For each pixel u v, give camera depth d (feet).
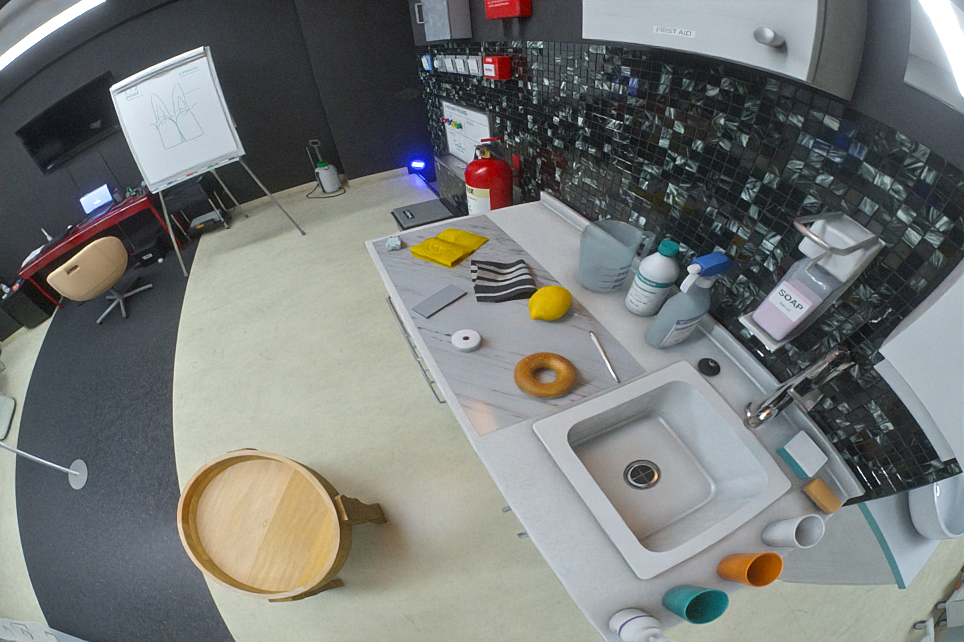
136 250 7.767
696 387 1.920
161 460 4.281
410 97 7.905
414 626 2.813
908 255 0.819
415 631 2.759
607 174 2.434
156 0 2.300
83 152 5.086
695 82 1.295
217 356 5.737
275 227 8.633
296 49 5.896
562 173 2.938
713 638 2.220
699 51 0.820
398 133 8.808
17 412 4.605
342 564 2.649
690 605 1.070
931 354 0.626
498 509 3.930
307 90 7.163
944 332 0.562
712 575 1.182
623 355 2.151
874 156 0.747
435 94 4.370
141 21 2.776
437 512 3.929
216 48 4.826
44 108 3.045
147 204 6.722
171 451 4.411
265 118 7.381
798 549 2.237
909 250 0.803
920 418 0.820
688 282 1.652
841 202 1.027
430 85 4.330
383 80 7.173
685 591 1.045
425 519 3.866
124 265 6.348
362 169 9.421
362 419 4.861
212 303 6.737
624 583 1.237
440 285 2.648
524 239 2.993
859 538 1.505
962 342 0.493
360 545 3.607
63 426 4.524
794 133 1.034
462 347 2.182
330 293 6.657
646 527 1.805
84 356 5.892
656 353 2.148
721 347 2.134
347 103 7.425
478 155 3.284
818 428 1.537
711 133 1.457
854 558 1.487
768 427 1.720
